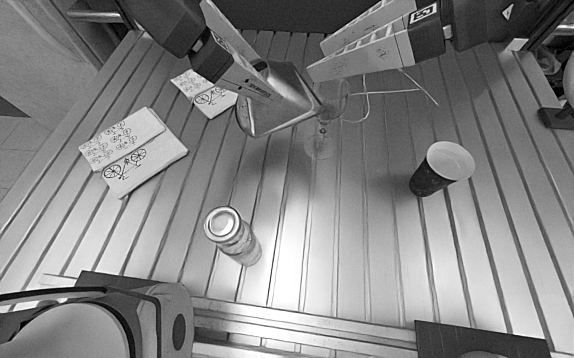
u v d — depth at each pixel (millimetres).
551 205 477
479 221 475
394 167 529
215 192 511
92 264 446
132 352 171
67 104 1367
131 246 463
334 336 354
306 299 409
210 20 290
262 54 730
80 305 173
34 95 1324
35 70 1161
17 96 1346
